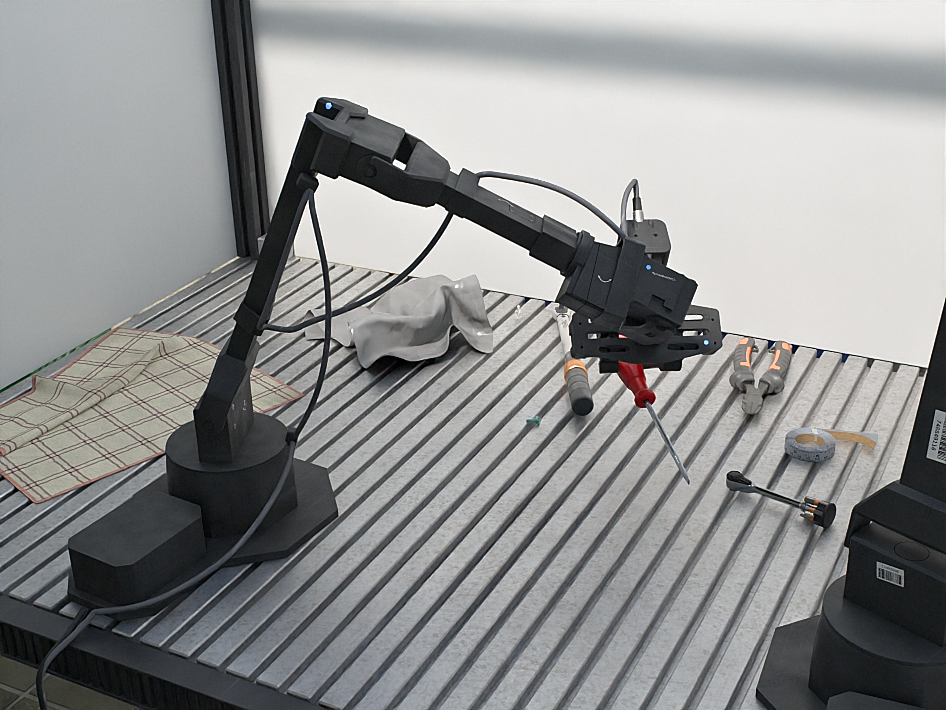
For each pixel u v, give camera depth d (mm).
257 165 1941
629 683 1090
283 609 1206
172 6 1764
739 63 1562
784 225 1616
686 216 1672
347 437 1481
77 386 1573
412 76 1776
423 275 1900
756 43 1543
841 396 1543
